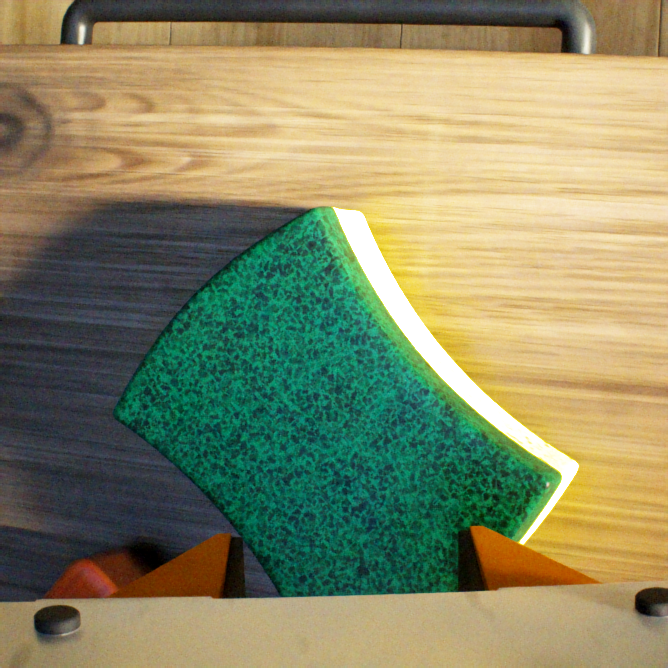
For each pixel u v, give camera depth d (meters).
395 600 0.207
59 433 0.402
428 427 0.336
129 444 0.395
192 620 0.203
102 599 0.227
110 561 0.374
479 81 0.356
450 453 0.334
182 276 0.387
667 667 0.184
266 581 0.382
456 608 0.204
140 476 0.394
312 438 0.346
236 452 0.353
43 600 0.227
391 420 0.339
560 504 0.353
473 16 0.438
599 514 0.350
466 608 0.204
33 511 0.406
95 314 0.397
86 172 0.396
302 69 0.372
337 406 0.343
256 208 0.378
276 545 0.350
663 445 0.344
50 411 0.403
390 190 0.365
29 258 0.403
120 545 0.397
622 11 1.084
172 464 0.390
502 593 0.208
